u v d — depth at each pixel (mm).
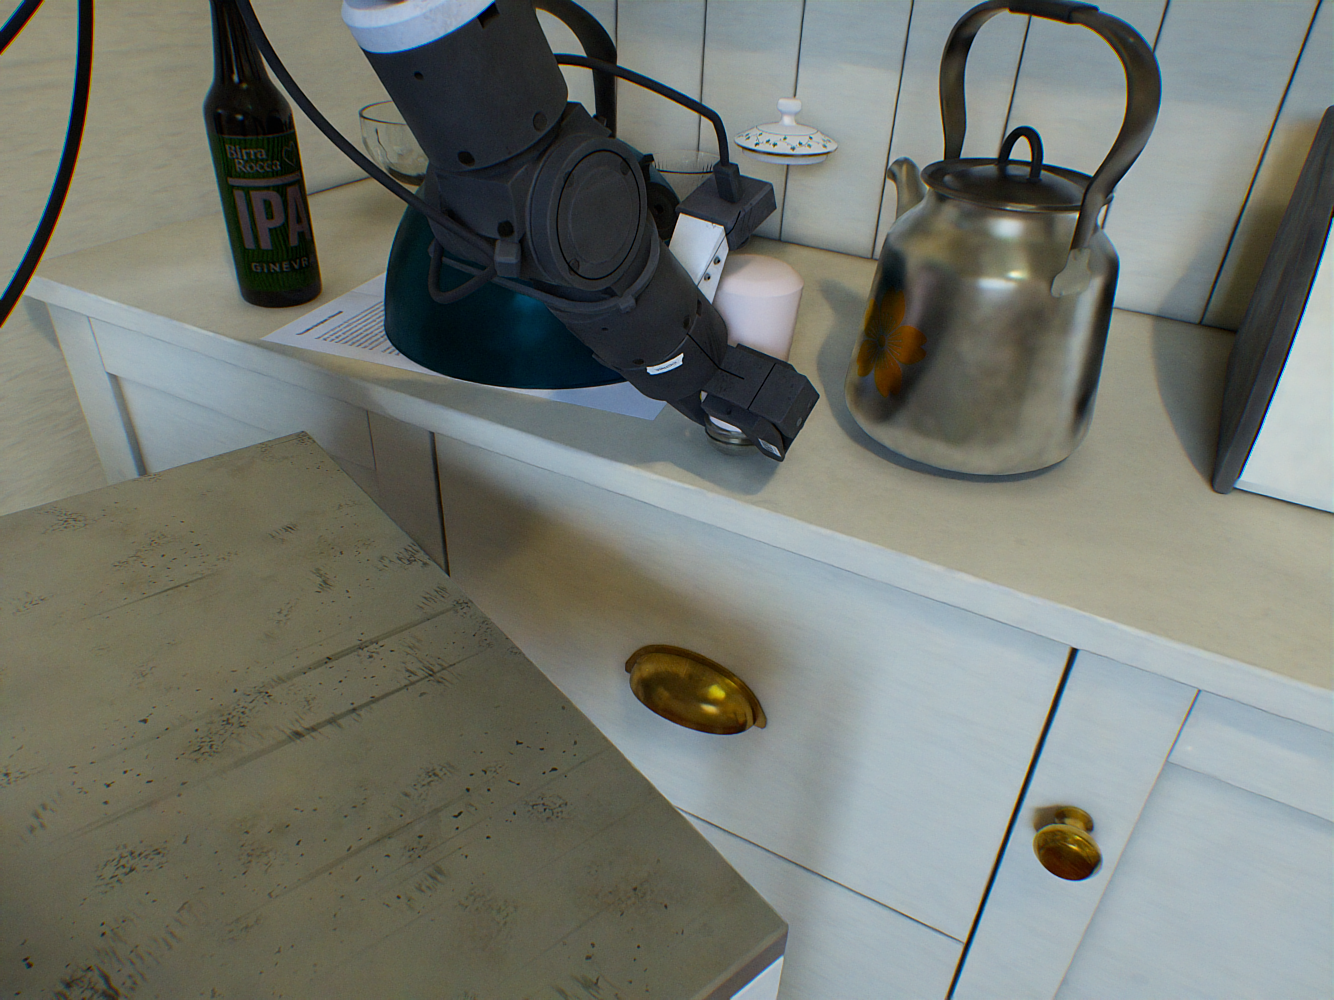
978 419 510
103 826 309
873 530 496
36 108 777
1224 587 466
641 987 270
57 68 782
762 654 574
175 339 696
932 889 598
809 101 824
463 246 380
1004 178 495
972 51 745
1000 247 480
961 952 614
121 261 785
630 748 682
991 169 508
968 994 629
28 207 793
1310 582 472
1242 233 715
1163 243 743
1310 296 506
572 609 641
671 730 650
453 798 323
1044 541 493
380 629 394
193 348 690
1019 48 729
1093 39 703
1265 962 511
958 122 551
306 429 691
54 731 341
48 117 787
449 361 621
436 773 332
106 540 438
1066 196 488
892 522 503
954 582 470
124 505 462
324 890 292
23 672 365
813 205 865
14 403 830
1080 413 525
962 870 578
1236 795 473
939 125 782
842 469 547
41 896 287
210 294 732
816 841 631
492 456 608
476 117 317
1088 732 488
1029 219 476
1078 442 538
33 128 779
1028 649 482
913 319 509
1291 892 483
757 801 641
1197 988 543
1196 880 508
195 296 728
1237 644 430
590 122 358
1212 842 492
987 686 505
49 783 322
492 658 382
